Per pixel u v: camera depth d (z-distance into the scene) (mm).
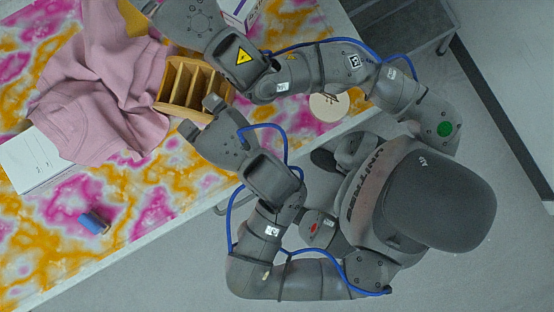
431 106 757
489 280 1867
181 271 1865
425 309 1858
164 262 1867
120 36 920
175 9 644
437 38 1681
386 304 1859
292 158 995
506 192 1892
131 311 1853
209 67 894
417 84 762
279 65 703
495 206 593
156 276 1863
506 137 1887
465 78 1923
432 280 1866
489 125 1910
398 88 744
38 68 1006
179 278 1863
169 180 990
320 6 1018
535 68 1507
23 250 979
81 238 981
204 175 991
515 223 1883
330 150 1901
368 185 801
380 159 810
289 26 1014
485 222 580
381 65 737
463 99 1917
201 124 998
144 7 656
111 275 1863
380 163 803
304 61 694
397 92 744
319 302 1859
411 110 756
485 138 1906
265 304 1857
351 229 803
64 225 983
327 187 1890
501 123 1865
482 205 575
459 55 1888
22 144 913
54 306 1853
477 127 1909
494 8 1538
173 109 888
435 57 1929
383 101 754
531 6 1376
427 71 1925
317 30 1014
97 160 919
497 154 1902
